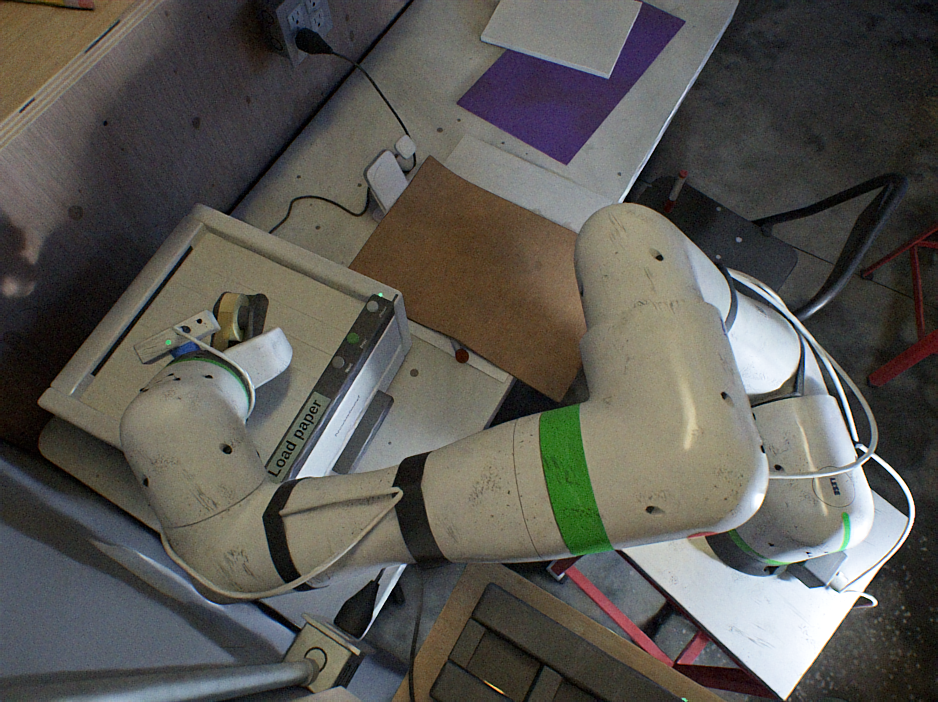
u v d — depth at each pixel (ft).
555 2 4.687
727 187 7.067
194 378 2.053
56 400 2.937
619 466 1.656
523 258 3.867
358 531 1.912
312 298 3.220
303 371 3.064
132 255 3.579
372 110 4.385
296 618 3.155
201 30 3.281
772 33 7.935
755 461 1.642
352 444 3.285
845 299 6.526
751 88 7.604
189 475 1.934
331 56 4.305
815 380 2.821
